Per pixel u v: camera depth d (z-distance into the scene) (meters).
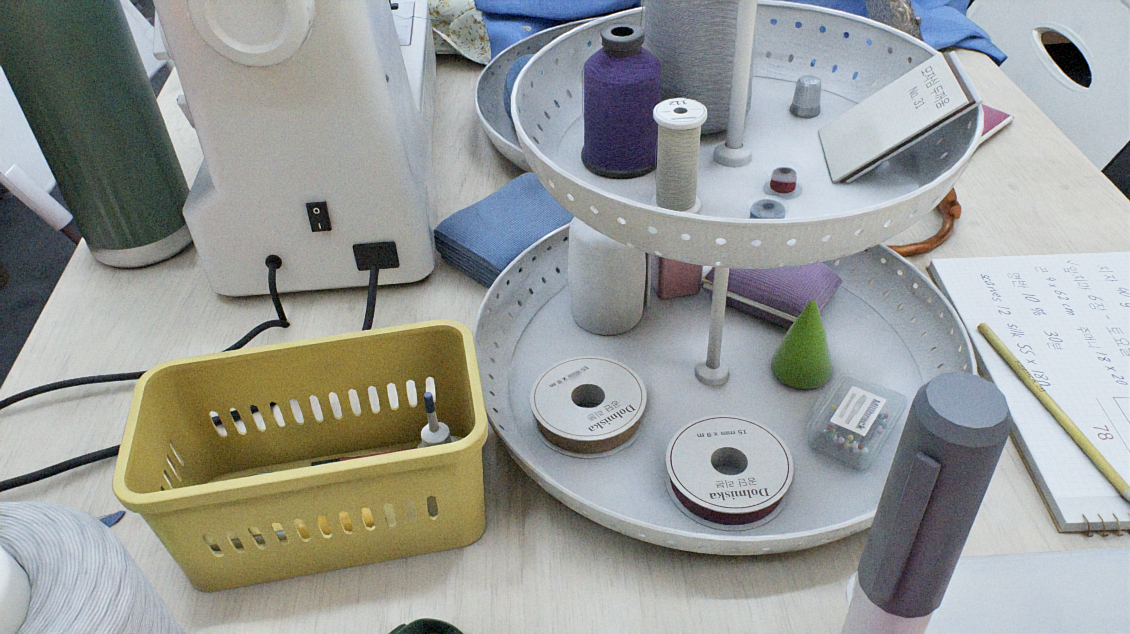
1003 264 0.690
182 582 0.519
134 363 0.660
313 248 0.675
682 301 0.679
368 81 0.594
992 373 0.604
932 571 0.157
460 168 0.843
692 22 0.476
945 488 0.143
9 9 0.597
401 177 0.646
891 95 0.495
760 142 0.519
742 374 0.619
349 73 0.587
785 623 0.486
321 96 0.596
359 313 0.692
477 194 0.809
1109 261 0.688
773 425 0.583
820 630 0.482
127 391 0.638
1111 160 0.841
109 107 0.658
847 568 0.510
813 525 0.525
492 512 0.548
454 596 0.506
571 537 0.532
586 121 0.491
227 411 0.545
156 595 0.176
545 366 0.632
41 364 0.663
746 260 0.413
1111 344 0.621
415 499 0.489
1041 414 0.576
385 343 0.536
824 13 0.555
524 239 0.697
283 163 0.626
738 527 0.524
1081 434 0.554
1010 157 0.821
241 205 0.646
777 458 0.540
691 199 0.462
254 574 0.509
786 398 0.601
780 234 0.396
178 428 0.538
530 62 0.515
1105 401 0.582
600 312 0.636
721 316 0.582
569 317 0.670
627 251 0.607
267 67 0.580
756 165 0.501
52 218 1.092
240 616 0.502
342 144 0.620
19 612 0.151
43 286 1.945
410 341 0.538
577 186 0.423
